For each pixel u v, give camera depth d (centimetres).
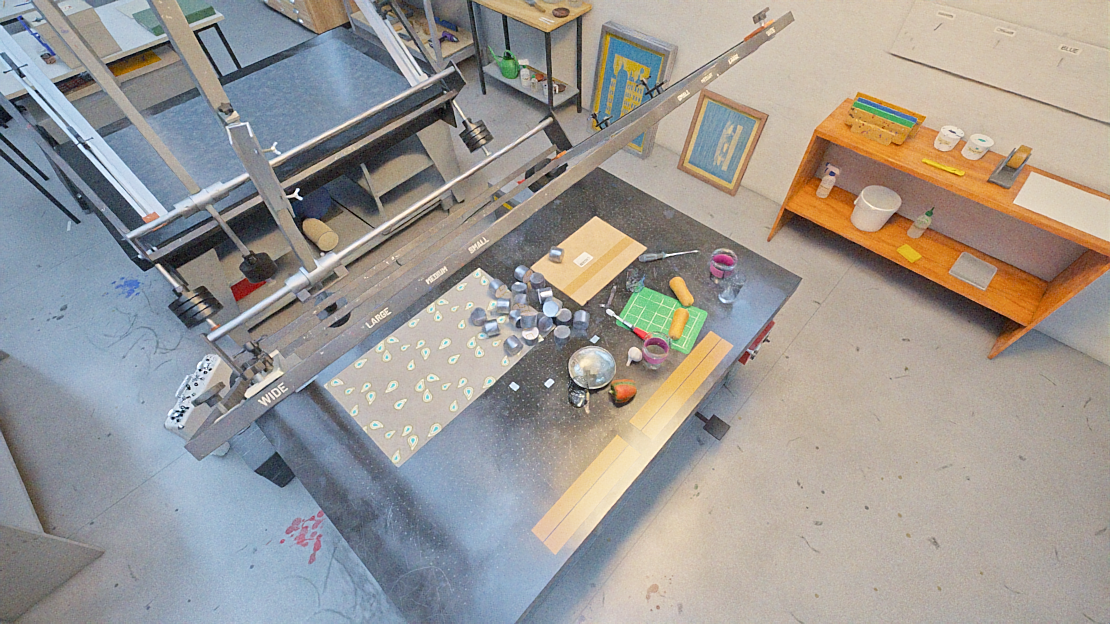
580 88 412.5
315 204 332.2
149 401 278.1
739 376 278.0
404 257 337.0
